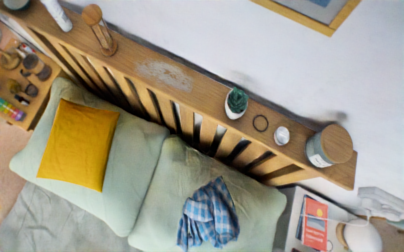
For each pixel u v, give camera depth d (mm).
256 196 998
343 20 326
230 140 907
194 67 675
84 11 529
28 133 1720
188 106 614
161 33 603
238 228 907
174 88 623
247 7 406
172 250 932
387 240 1633
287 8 351
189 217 880
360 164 701
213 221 881
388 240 1633
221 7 434
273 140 596
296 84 521
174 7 494
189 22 514
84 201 973
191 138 1183
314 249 1061
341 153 496
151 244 961
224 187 952
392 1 297
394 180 690
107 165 979
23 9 655
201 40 549
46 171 896
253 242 931
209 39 532
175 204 955
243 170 1299
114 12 622
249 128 602
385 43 347
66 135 912
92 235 1041
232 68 588
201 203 874
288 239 1070
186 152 1050
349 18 338
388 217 802
